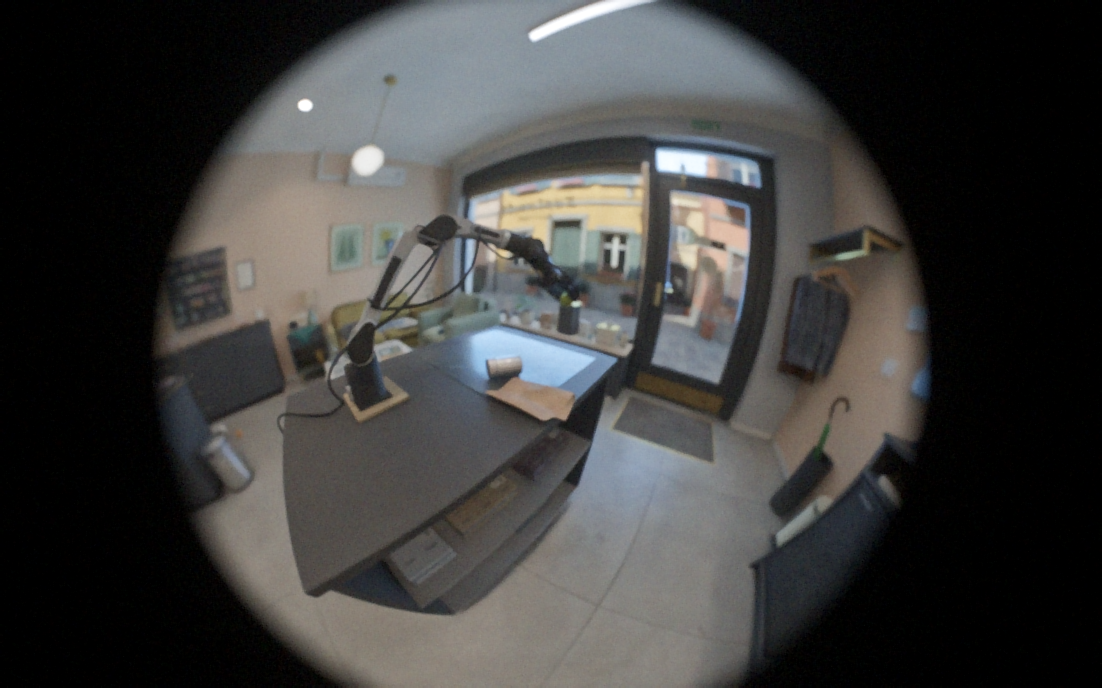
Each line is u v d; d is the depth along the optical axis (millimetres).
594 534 799
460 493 245
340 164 1120
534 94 947
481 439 351
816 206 460
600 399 782
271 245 882
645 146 1161
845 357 459
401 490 224
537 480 663
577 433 887
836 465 346
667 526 779
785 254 825
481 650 248
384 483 225
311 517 122
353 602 251
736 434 1394
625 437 1492
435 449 312
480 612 402
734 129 602
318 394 363
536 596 499
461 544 409
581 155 1515
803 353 752
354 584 108
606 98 904
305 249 1284
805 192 479
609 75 613
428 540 355
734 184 930
